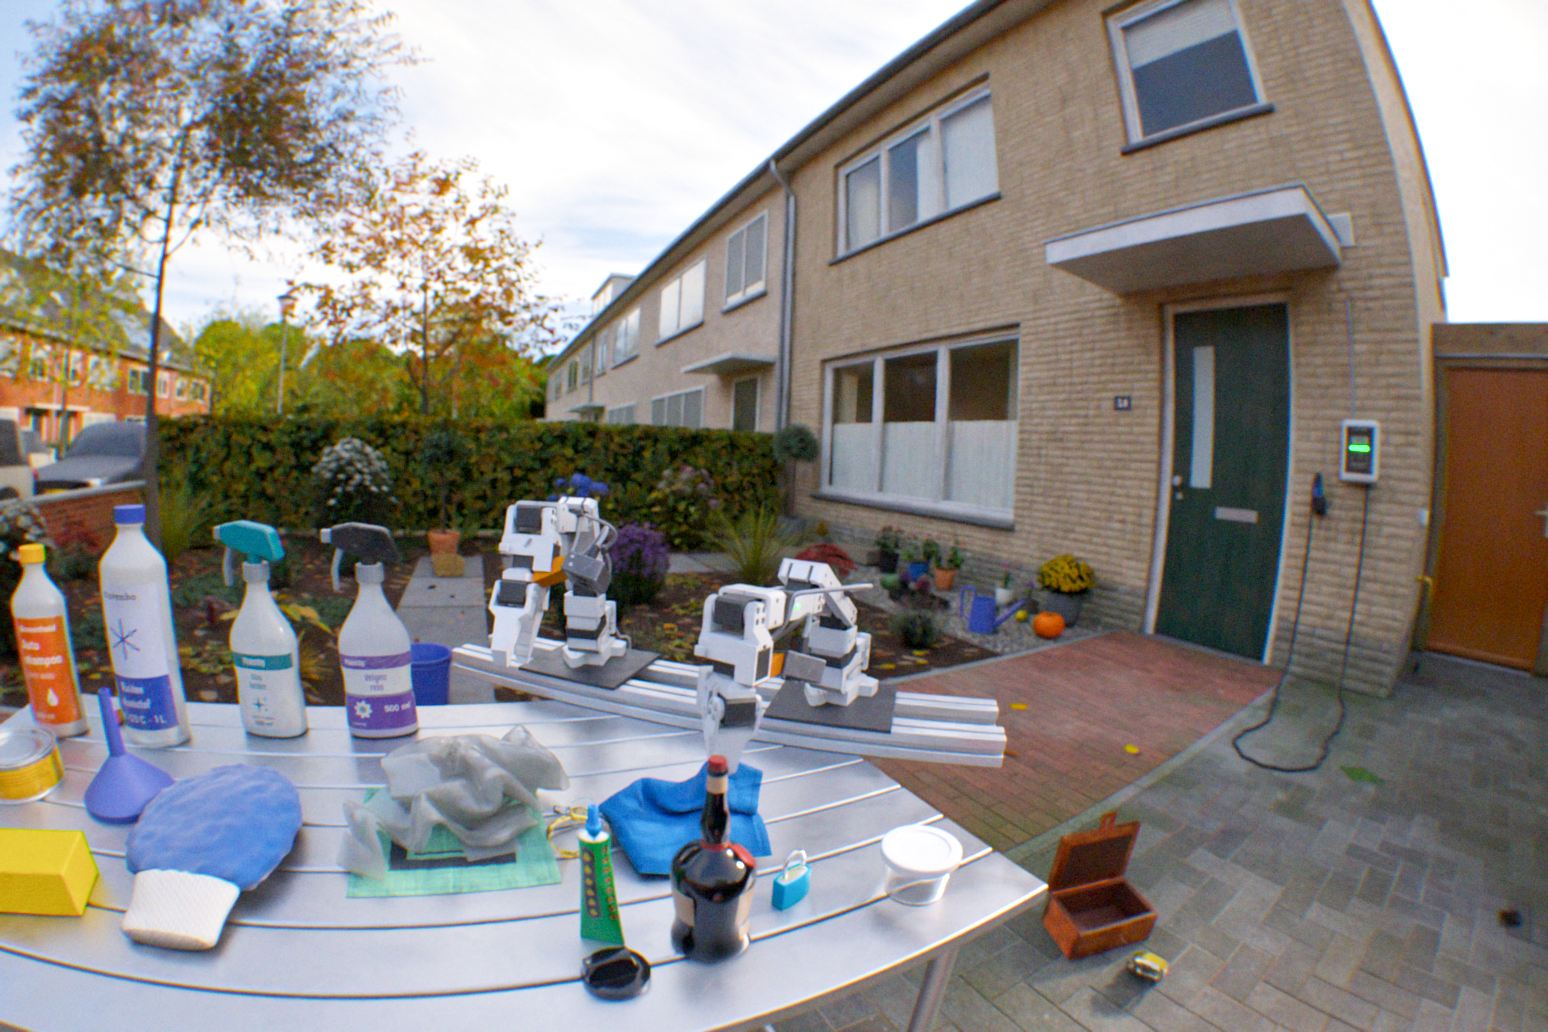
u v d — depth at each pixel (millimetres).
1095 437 4011
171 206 2563
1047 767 1946
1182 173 3123
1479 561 2181
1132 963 895
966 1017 884
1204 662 2955
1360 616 2215
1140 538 3659
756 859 499
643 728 767
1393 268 1941
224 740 539
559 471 6731
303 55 2368
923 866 418
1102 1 3351
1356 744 1667
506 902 403
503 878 432
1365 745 1636
